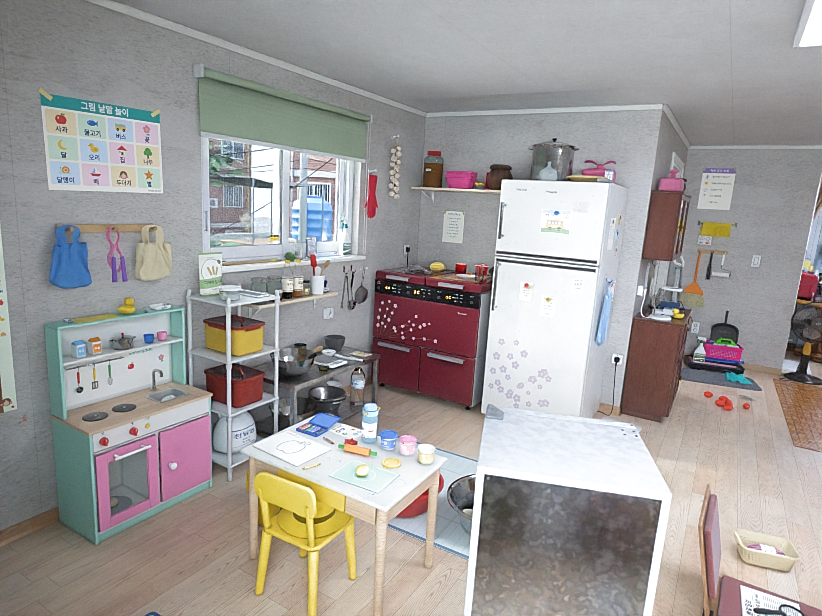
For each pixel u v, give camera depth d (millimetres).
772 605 2089
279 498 1914
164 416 2476
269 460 2084
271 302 3229
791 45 2337
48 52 2128
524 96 3717
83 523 2314
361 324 4282
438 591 2134
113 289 2500
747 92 3220
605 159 3930
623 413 4170
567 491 1359
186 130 2699
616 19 2155
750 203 5440
